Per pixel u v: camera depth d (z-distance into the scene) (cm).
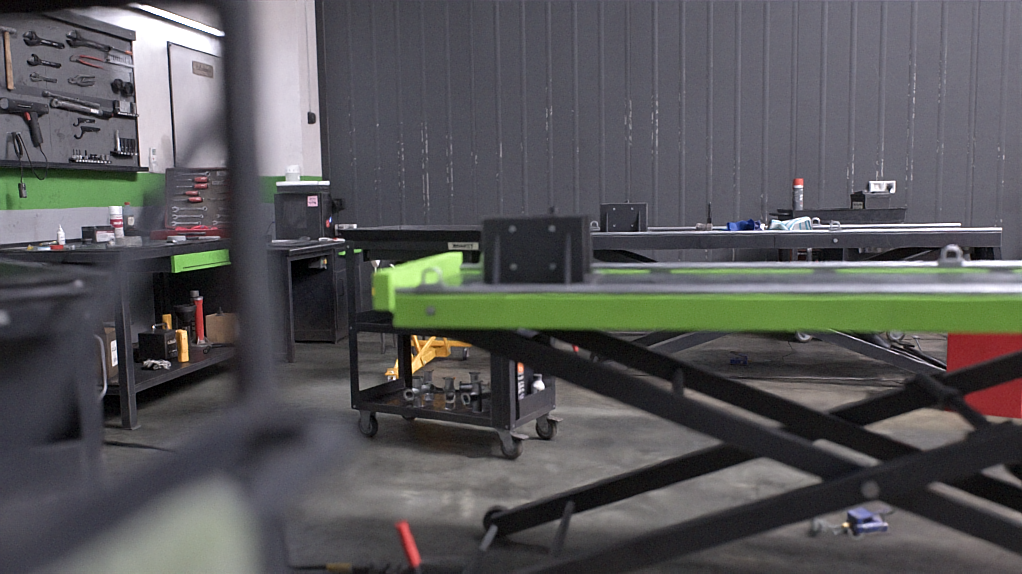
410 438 378.1
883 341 470.5
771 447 196.1
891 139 628.2
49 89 463.8
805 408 235.7
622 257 472.3
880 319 179.5
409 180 700.4
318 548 260.6
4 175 435.6
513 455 344.0
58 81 470.6
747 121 645.8
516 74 674.7
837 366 514.2
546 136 675.5
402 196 702.7
